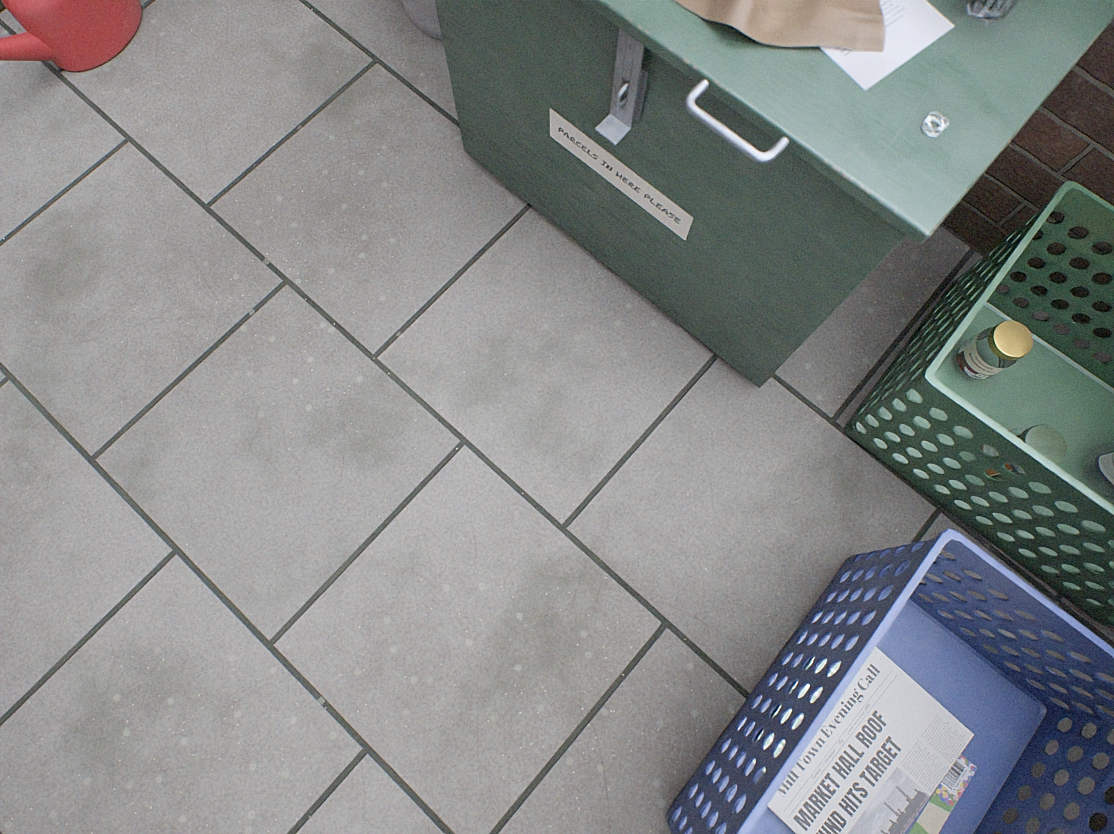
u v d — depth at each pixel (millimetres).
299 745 1063
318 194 1310
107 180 1316
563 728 1071
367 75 1379
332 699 1080
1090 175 1036
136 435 1188
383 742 1065
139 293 1256
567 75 886
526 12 847
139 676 1088
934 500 1164
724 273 981
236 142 1338
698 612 1116
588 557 1138
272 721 1072
